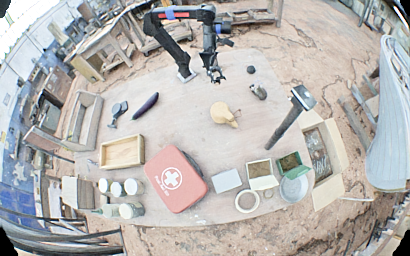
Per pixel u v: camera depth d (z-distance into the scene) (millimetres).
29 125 1480
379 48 1446
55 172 1702
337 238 669
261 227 1004
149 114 762
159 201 566
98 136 785
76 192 492
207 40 513
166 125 713
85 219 1209
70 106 2365
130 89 882
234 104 690
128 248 1039
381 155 377
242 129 634
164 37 544
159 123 726
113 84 2156
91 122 755
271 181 452
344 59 1522
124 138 671
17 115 1057
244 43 1936
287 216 988
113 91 924
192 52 2033
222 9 2595
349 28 1897
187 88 782
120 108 789
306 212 949
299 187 477
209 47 522
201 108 714
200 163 608
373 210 567
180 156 553
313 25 1992
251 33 2028
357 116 1144
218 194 542
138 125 748
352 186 868
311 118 683
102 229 1170
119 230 1115
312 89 1437
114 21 1574
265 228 990
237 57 815
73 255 400
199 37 2163
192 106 728
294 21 2091
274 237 927
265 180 469
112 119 812
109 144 702
